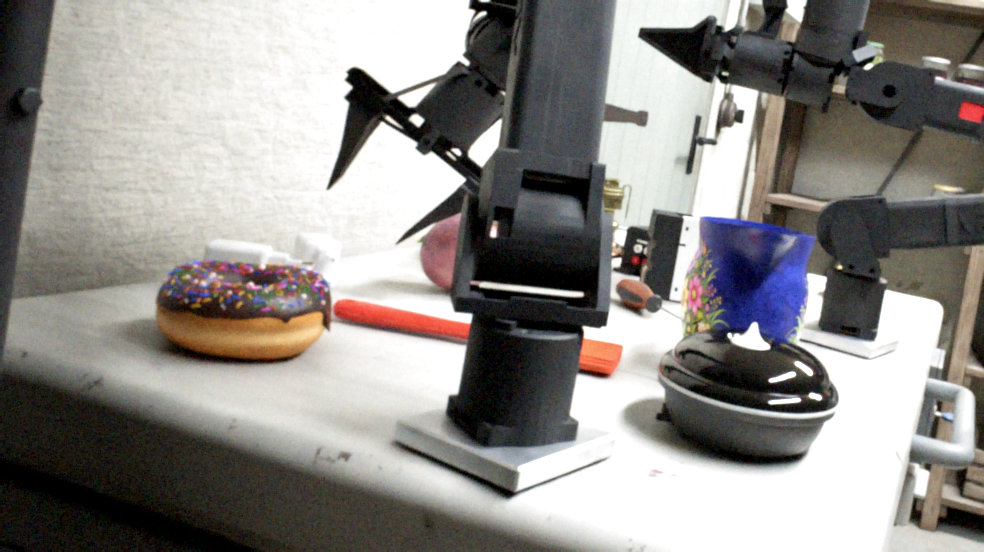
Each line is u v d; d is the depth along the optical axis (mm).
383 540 480
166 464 512
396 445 511
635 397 672
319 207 1092
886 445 669
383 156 1192
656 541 456
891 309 1267
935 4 2914
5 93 396
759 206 2990
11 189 404
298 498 492
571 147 534
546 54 538
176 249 903
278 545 496
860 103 947
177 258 907
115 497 528
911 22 3330
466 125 811
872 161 3357
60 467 531
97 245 818
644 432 602
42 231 766
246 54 945
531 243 513
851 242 940
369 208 1184
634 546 454
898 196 3333
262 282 646
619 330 864
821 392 598
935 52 3311
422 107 810
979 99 941
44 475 552
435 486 479
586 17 550
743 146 2967
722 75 986
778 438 578
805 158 3414
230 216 963
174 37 858
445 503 474
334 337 687
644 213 2177
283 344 601
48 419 532
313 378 592
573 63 542
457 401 515
